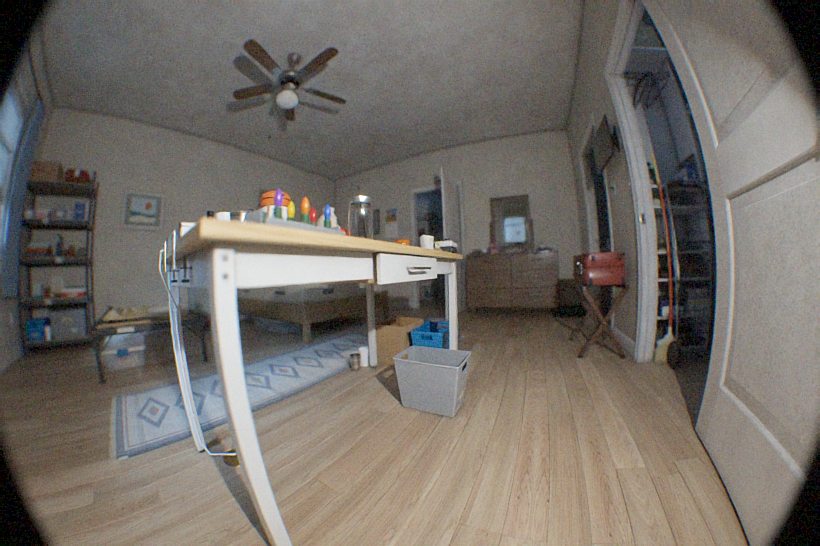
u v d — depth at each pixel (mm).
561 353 1732
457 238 4026
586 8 1123
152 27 833
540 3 1277
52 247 881
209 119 2441
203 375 1356
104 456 354
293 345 2320
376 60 2136
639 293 1285
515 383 1363
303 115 2952
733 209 344
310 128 3311
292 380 1486
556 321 2823
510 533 440
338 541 443
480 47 1931
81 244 1273
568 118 2936
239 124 2781
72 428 330
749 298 278
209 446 704
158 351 1632
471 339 2424
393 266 814
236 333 365
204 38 1261
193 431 641
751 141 193
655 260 1182
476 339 2410
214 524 380
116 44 699
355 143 3962
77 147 1031
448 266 1404
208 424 840
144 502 313
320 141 3747
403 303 4768
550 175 3434
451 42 1899
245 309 3108
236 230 341
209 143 2898
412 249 905
